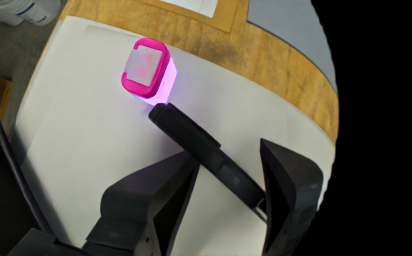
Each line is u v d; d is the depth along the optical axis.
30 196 0.245
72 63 0.248
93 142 0.226
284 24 0.164
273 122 0.152
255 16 0.184
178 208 0.102
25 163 0.263
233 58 0.201
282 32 0.166
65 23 0.261
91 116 0.230
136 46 0.158
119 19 0.264
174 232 0.095
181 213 0.101
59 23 0.270
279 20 0.167
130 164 0.207
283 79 0.171
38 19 1.394
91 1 0.286
